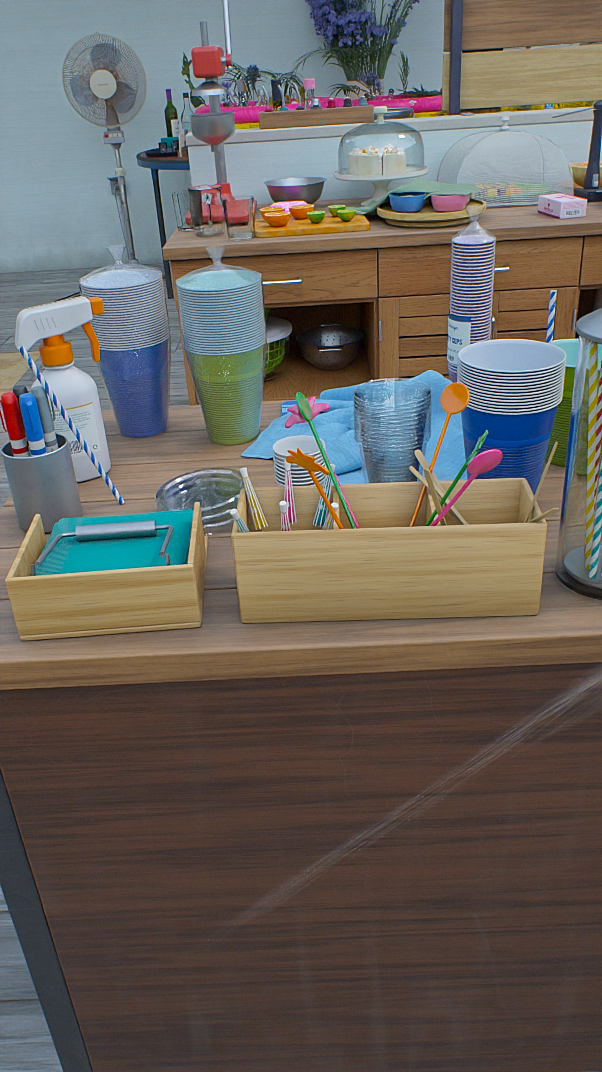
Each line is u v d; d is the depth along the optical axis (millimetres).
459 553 674
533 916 864
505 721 739
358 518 752
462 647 682
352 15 4678
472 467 614
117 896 849
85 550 756
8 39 5160
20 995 1242
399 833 806
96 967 904
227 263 2085
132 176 5534
